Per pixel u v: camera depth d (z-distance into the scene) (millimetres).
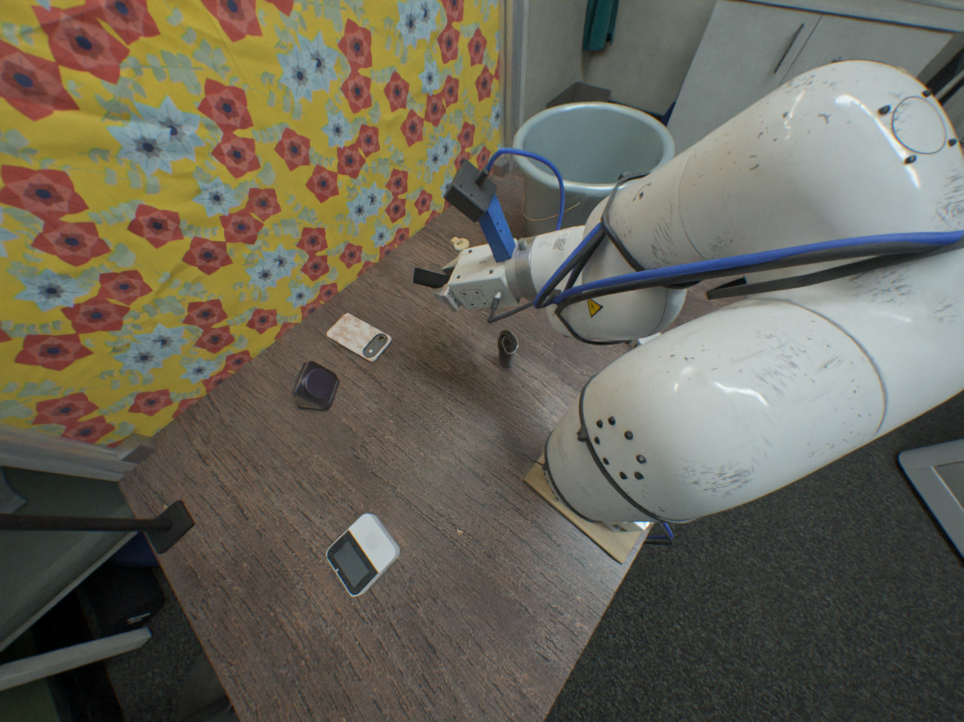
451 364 689
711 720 961
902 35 1282
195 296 573
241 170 523
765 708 966
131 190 443
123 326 519
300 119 545
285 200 597
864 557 1127
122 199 441
